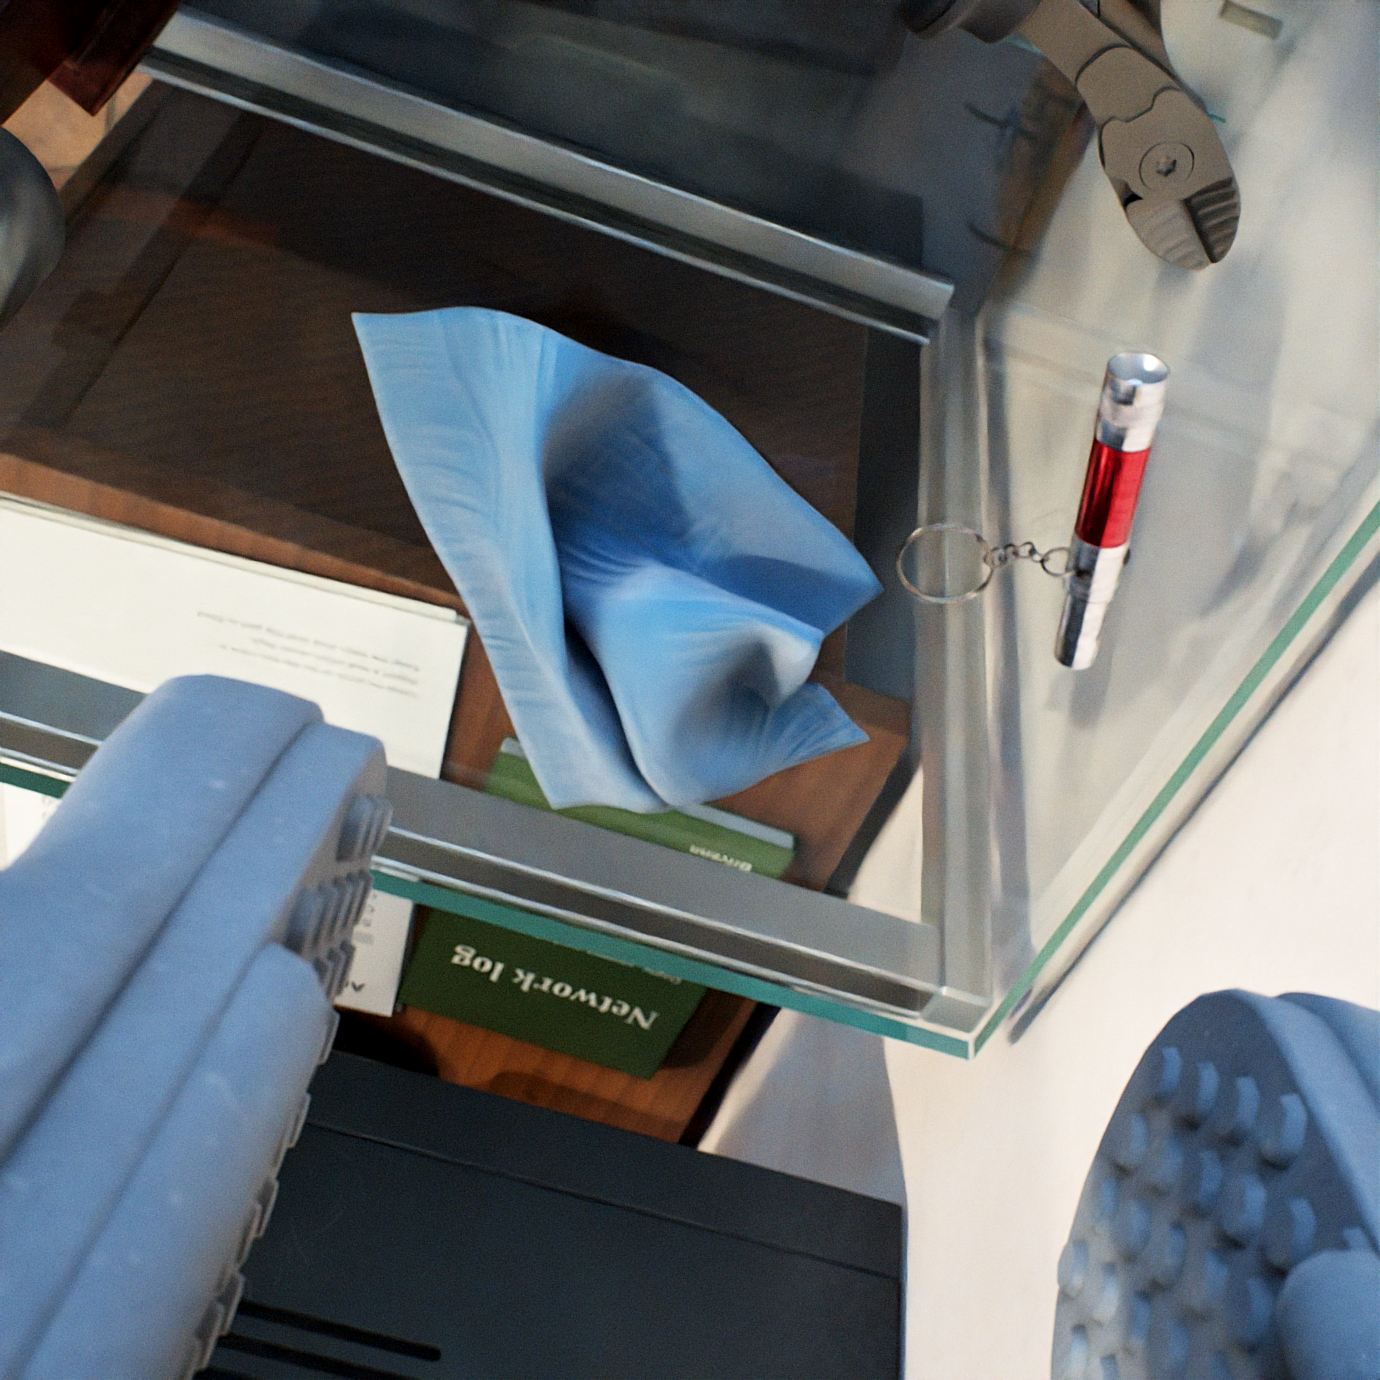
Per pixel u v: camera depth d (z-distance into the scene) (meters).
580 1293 0.554
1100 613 0.410
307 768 0.070
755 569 0.423
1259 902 0.433
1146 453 0.378
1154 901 0.493
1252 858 0.443
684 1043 0.921
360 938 0.883
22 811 0.842
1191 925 0.466
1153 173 0.334
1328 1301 0.060
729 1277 0.575
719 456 0.402
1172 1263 0.078
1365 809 0.397
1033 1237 0.505
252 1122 0.051
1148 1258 0.080
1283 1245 0.067
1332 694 0.428
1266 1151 0.071
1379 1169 0.066
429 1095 0.587
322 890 0.069
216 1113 0.050
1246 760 0.463
